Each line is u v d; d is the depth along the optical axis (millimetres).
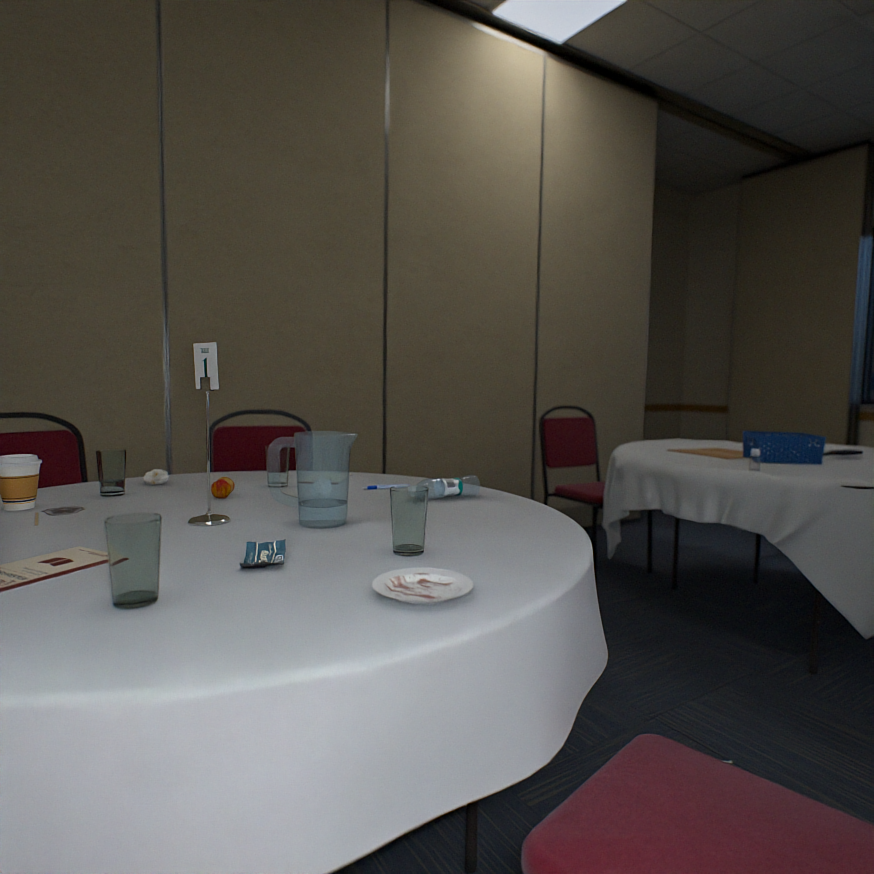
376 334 3299
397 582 937
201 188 2757
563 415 4120
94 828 599
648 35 3699
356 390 3259
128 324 2638
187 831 610
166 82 2645
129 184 2598
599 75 4057
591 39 3750
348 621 793
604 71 4085
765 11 3447
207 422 1320
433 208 3433
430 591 908
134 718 603
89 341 2563
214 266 2813
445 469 3620
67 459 2247
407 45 3265
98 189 2538
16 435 2127
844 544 1979
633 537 4220
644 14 3491
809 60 3955
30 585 913
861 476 2190
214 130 2768
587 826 798
